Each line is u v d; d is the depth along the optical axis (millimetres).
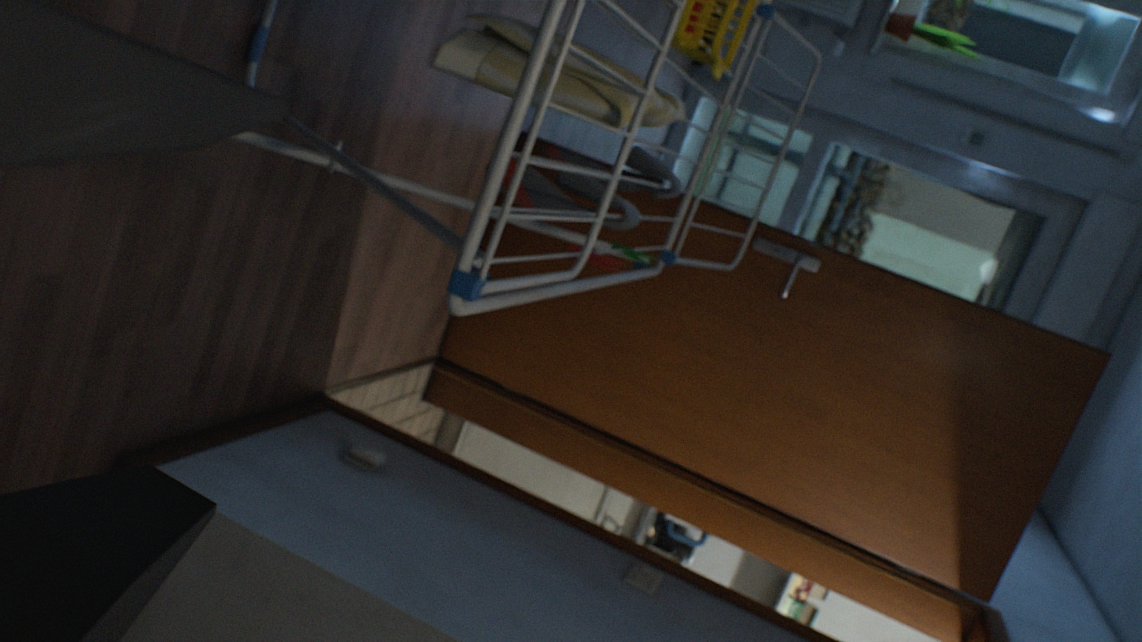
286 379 2827
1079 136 5270
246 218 2334
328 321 2922
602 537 2784
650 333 3599
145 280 2088
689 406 3575
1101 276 5278
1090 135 5254
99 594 101
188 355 2339
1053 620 3540
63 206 1796
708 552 4371
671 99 1595
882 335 3358
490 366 3796
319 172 2549
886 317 3350
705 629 2482
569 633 2220
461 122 3221
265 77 2187
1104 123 5230
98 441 2158
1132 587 3667
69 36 65
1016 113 5353
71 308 1919
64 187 1780
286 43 2207
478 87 3234
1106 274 5271
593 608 2377
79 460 2125
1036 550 4414
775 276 3450
